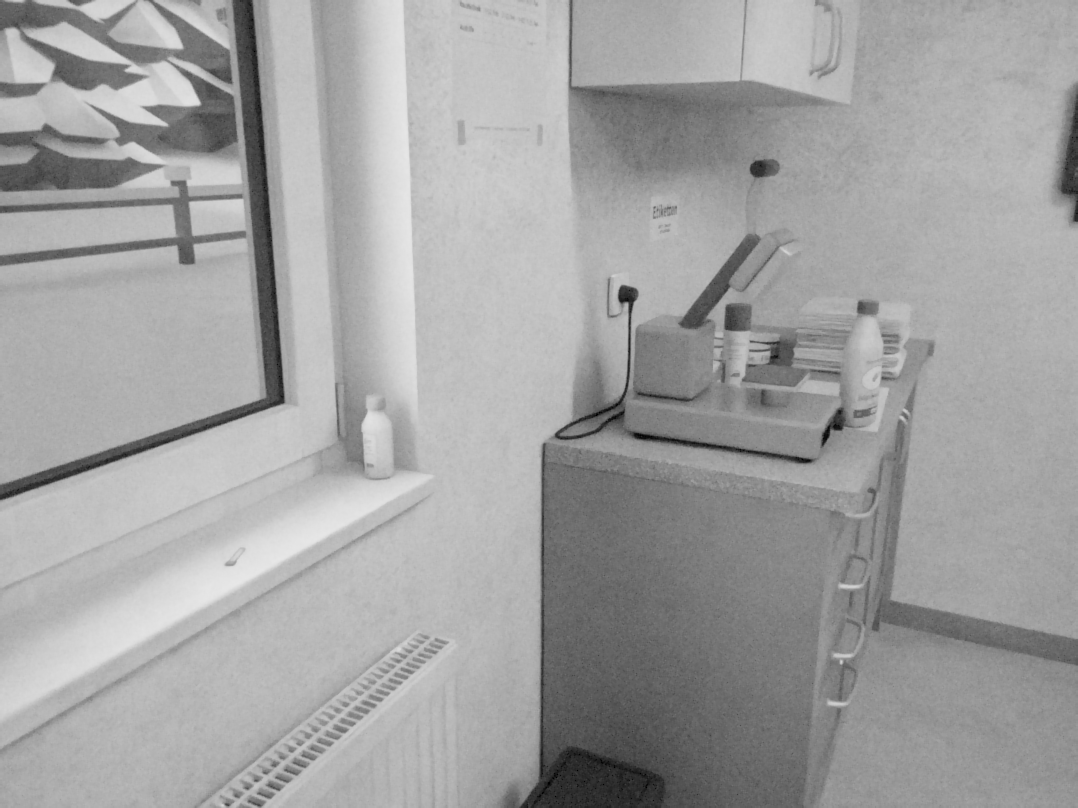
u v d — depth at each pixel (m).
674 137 2.144
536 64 1.496
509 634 1.679
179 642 0.922
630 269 1.997
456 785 1.348
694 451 1.641
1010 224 2.456
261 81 1.143
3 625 0.907
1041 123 2.371
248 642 1.055
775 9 1.541
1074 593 2.609
